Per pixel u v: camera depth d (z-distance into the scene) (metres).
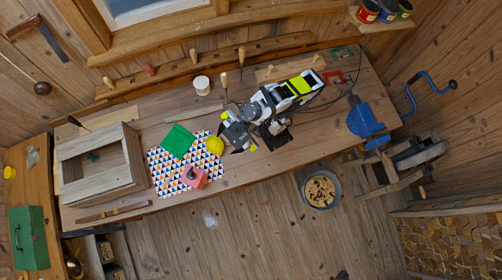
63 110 0.984
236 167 1.026
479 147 1.089
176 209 1.772
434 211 1.244
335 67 1.228
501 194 0.887
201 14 0.839
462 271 0.991
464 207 0.994
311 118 1.118
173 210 1.768
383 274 1.622
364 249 1.701
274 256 1.678
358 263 1.661
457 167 1.304
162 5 0.784
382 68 1.881
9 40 0.510
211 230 1.731
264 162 1.038
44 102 0.869
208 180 0.997
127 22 0.786
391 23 0.961
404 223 1.609
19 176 0.942
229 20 0.831
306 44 1.099
